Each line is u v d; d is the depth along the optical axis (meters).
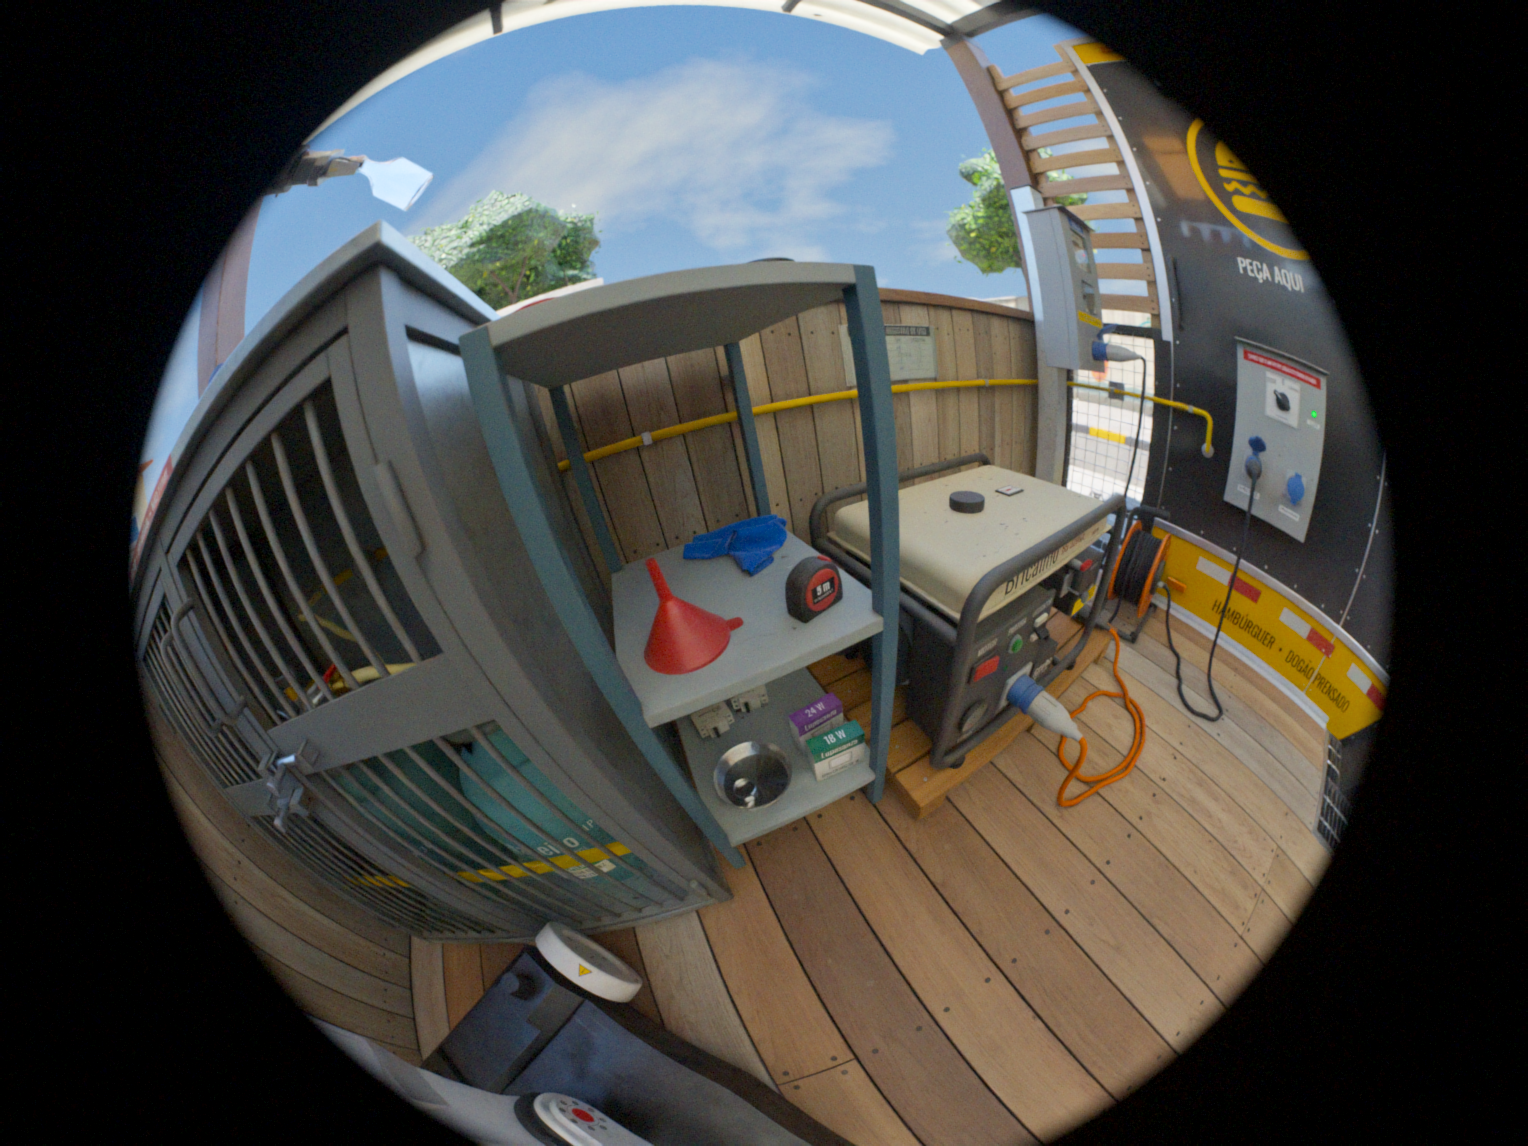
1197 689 0.572
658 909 0.500
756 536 0.644
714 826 0.503
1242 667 0.510
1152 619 0.860
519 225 3.983
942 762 0.587
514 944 0.424
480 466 0.272
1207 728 0.466
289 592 0.371
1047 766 0.632
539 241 4.672
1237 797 0.267
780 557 0.615
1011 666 0.558
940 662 0.537
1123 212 0.402
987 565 0.460
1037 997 0.226
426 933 0.341
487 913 0.345
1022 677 0.578
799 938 0.468
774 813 0.593
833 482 0.871
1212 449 0.549
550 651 0.332
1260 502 0.386
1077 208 0.550
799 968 0.415
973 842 0.552
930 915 0.452
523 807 0.406
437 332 0.177
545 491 0.503
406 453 0.143
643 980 0.400
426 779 0.451
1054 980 0.239
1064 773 0.599
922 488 0.747
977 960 0.343
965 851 0.542
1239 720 0.405
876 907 0.495
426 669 0.198
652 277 0.203
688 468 0.731
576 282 6.520
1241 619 0.546
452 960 0.333
